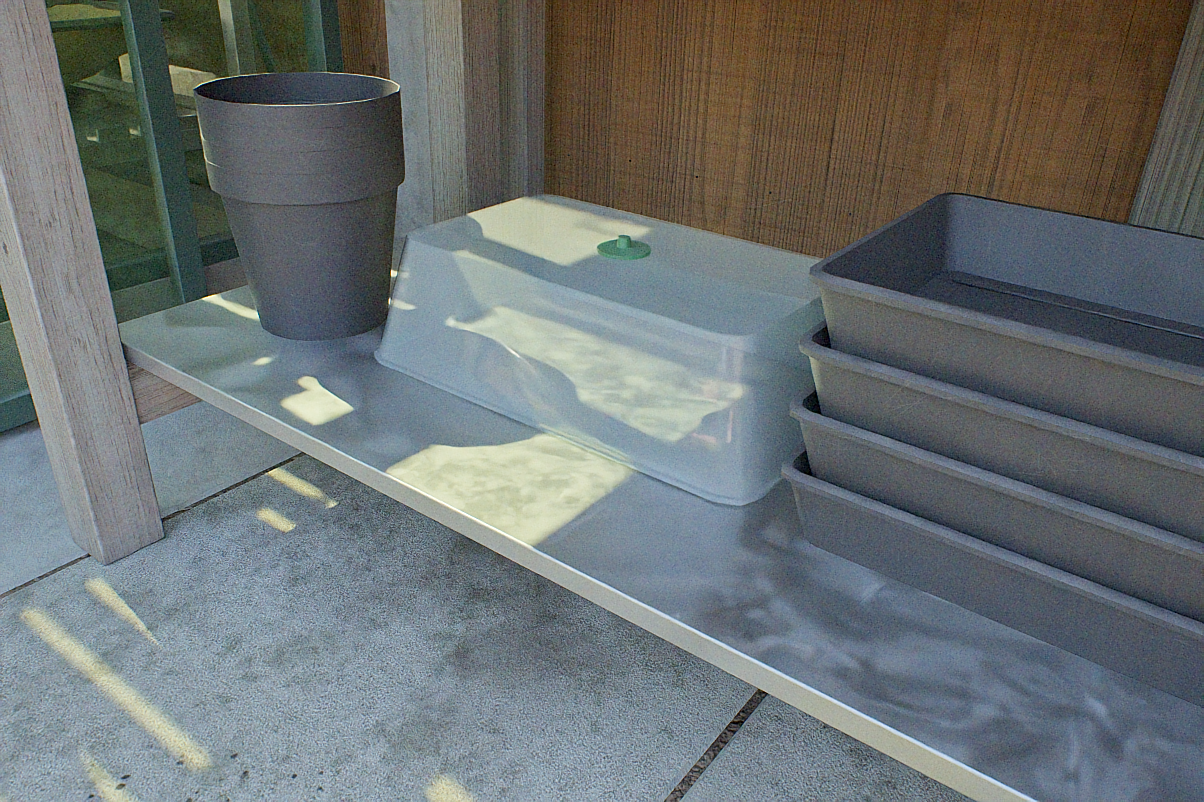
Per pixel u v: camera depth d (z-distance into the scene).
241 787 0.667
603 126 1.215
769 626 0.524
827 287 0.504
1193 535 0.450
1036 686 0.489
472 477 0.652
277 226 0.782
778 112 1.057
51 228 0.749
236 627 0.814
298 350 0.828
